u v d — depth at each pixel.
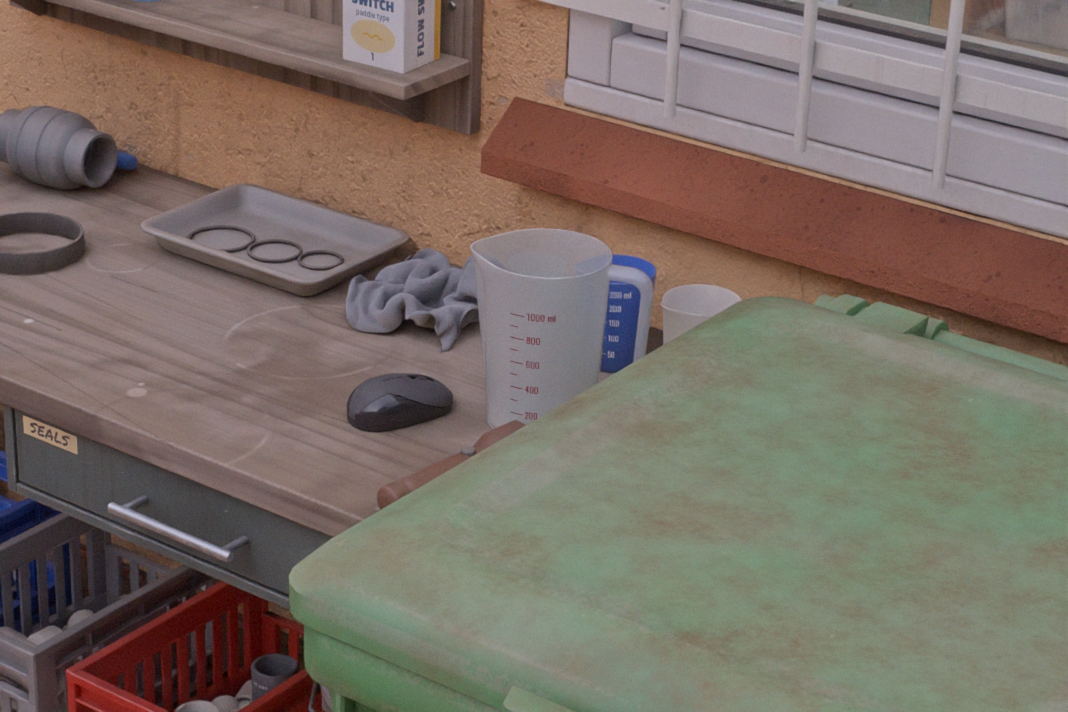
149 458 2.192
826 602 1.611
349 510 2.068
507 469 1.759
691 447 1.807
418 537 1.666
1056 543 1.693
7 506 2.979
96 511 2.278
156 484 2.214
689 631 1.572
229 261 2.495
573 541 1.673
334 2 2.520
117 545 2.894
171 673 2.660
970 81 2.113
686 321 2.231
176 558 2.231
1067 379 1.989
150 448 2.187
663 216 2.315
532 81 2.425
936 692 1.516
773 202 2.266
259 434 2.189
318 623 1.647
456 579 1.621
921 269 2.172
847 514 1.721
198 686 2.707
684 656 1.539
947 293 2.158
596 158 2.365
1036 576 1.651
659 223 2.320
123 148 2.808
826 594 1.620
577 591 1.613
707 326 2.023
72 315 2.408
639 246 2.414
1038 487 1.768
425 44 2.408
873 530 1.702
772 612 1.597
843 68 2.184
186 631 2.661
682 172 2.320
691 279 2.389
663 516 1.710
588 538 1.678
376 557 1.651
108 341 2.357
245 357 2.334
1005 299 2.126
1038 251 2.140
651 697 1.517
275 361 2.328
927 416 1.867
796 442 1.820
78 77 2.814
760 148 2.292
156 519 2.230
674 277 2.400
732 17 2.287
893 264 2.185
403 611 1.609
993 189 2.162
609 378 1.935
